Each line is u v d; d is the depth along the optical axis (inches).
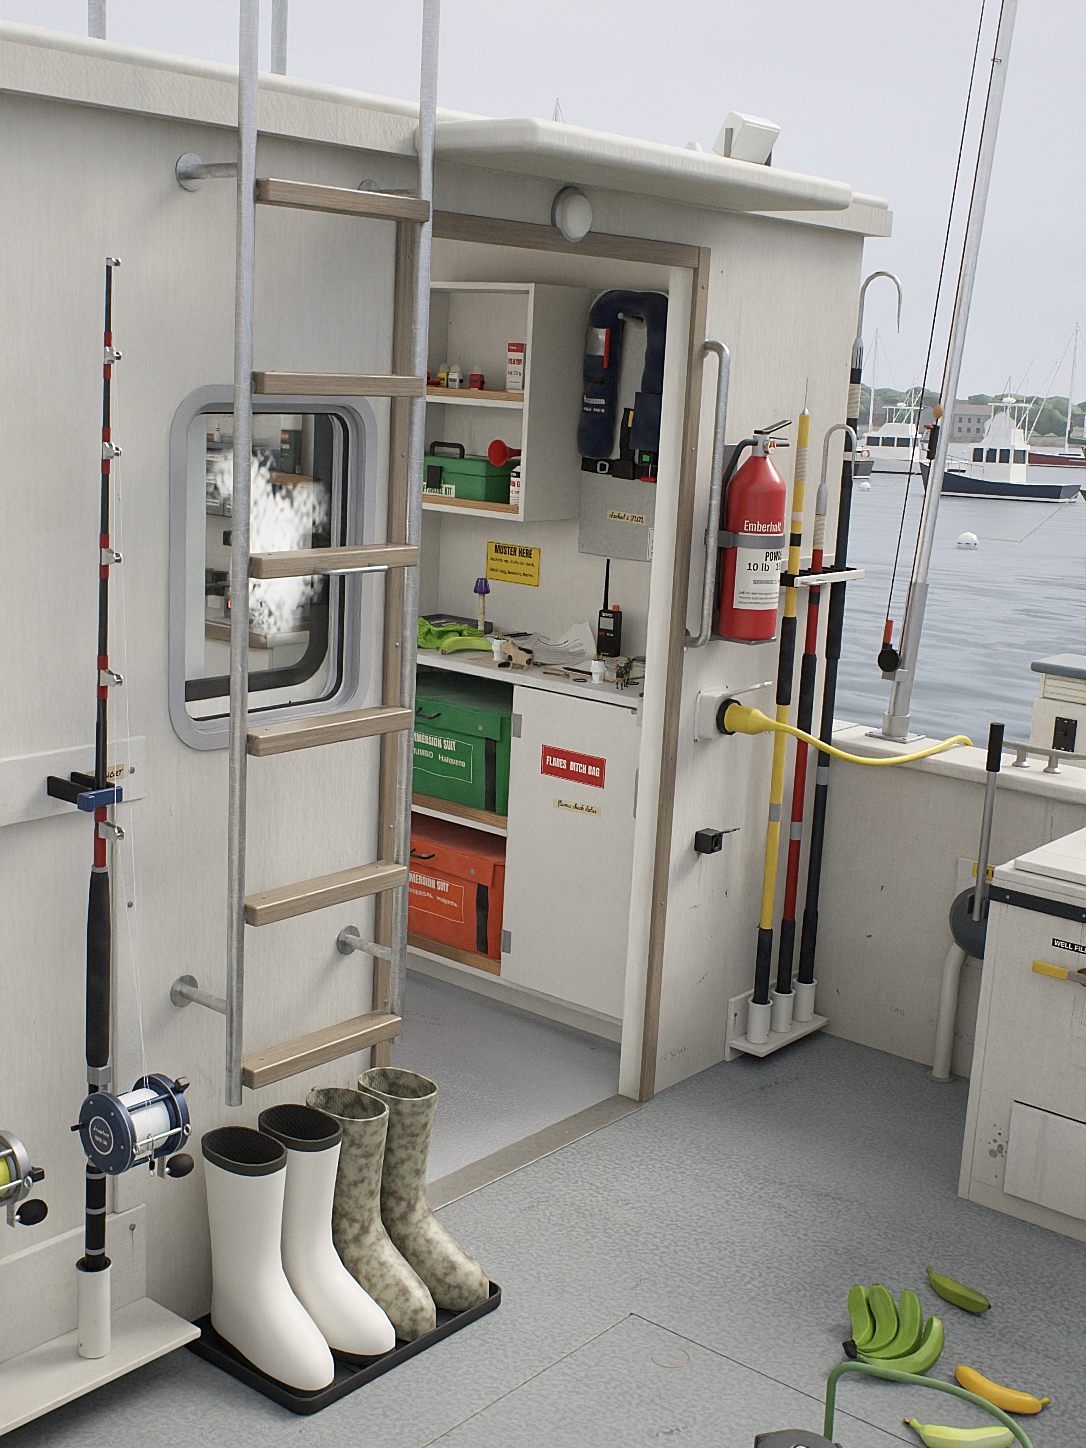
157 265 103.40
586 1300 125.87
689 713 155.45
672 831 156.63
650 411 176.61
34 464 99.29
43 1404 103.72
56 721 103.50
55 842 104.95
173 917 113.15
